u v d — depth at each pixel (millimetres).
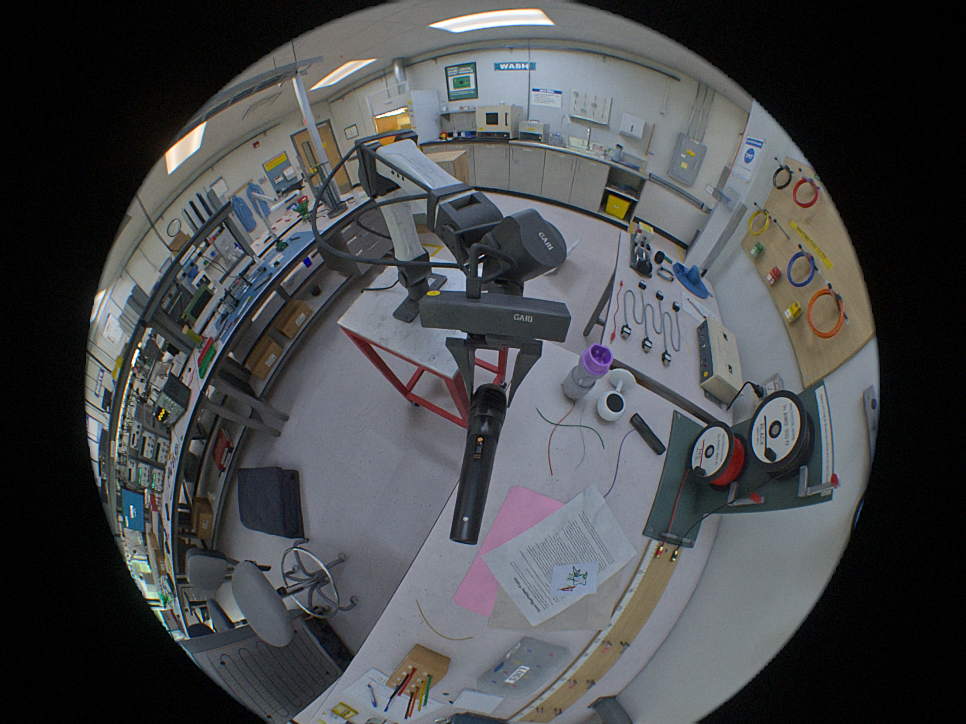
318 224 1050
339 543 1030
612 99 826
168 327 447
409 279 495
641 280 641
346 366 1512
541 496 420
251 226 2019
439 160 1369
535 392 509
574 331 1543
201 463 1012
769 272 268
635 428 462
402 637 286
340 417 1358
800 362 168
